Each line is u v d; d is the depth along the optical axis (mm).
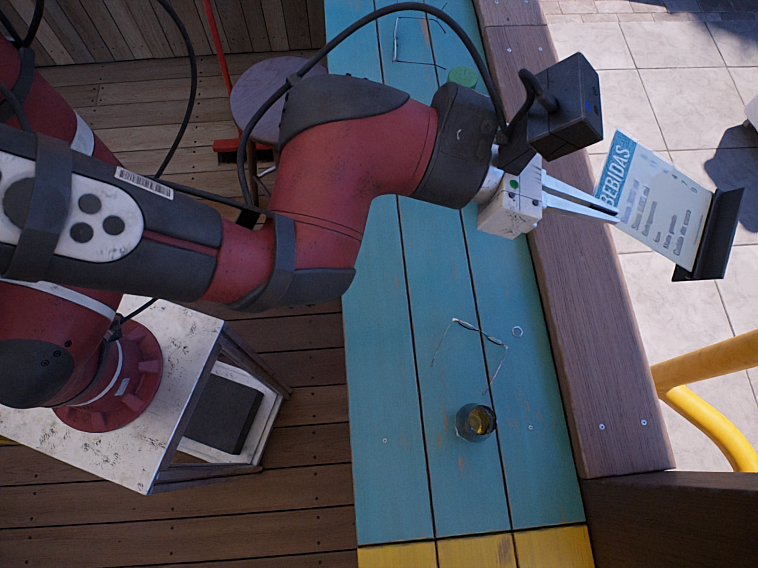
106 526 1602
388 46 1163
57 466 1669
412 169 403
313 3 2152
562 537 776
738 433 1370
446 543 771
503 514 788
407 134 393
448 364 879
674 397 1414
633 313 869
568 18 2528
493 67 1091
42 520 1603
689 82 2382
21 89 416
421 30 1185
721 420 1381
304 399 1774
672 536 565
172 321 893
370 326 903
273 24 2237
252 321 1880
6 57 400
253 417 1585
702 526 511
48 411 828
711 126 2283
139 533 1597
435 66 1146
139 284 314
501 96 1054
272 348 1842
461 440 831
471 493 799
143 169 2129
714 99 2346
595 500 758
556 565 761
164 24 2183
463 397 858
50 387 542
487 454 823
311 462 1694
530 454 824
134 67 2347
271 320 1883
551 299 876
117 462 800
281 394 1608
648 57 2439
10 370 505
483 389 864
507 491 802
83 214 279
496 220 438
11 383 512
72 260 285
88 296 544
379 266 948
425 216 991
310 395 1780
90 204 280
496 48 1101
